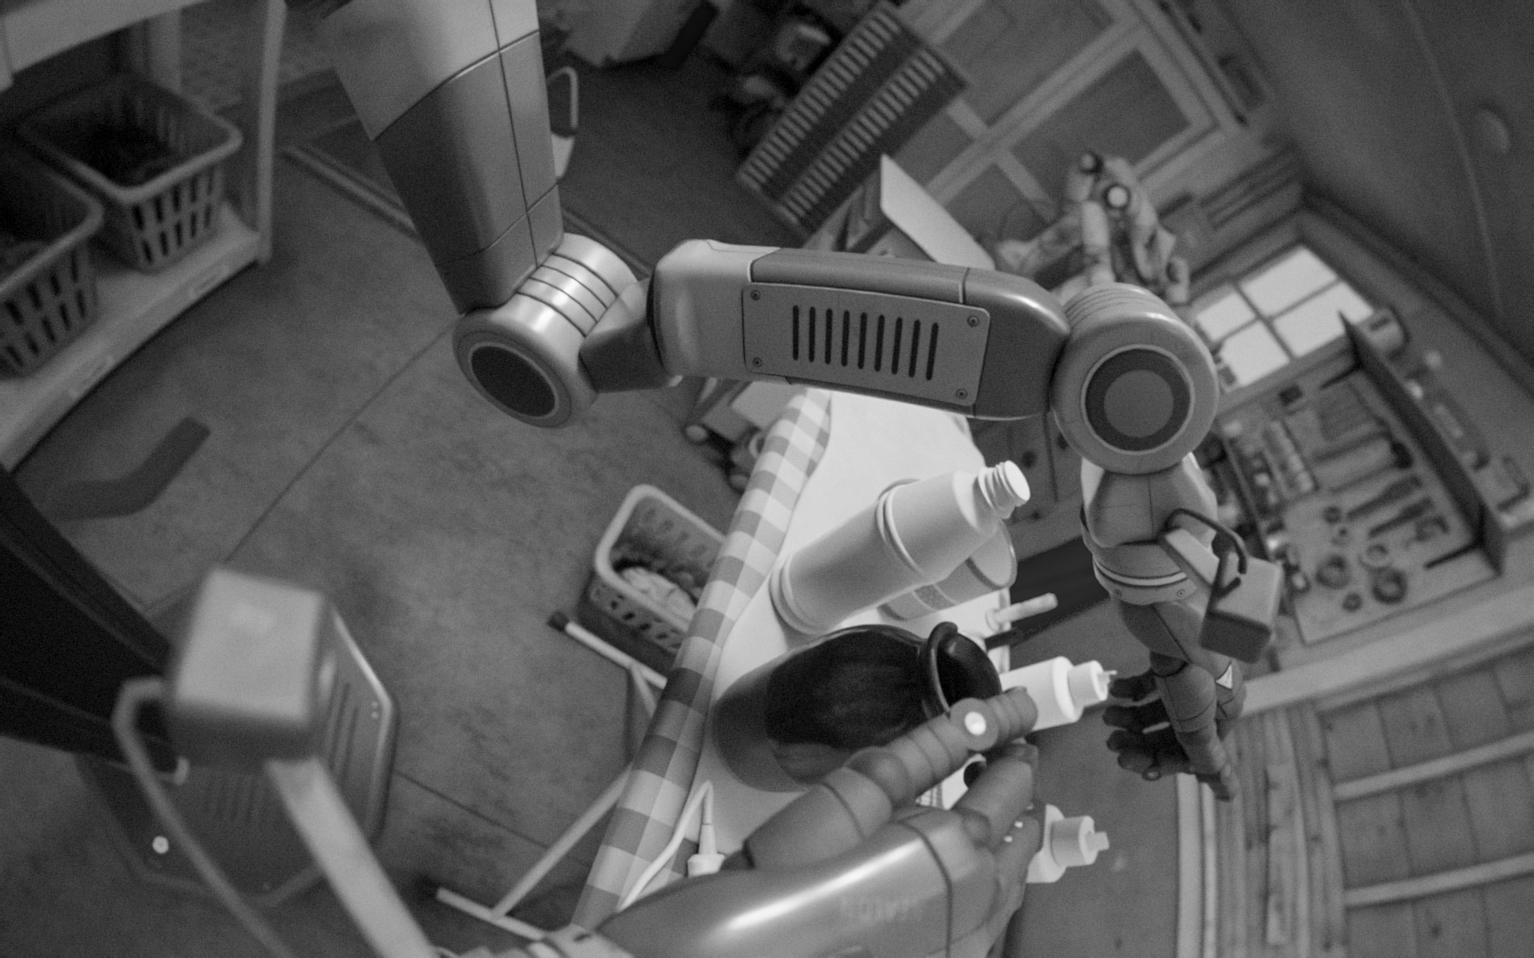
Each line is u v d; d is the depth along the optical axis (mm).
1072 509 1719
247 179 830
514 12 146
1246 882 1107
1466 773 718
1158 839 1407
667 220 2018
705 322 230
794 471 500
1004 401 199
